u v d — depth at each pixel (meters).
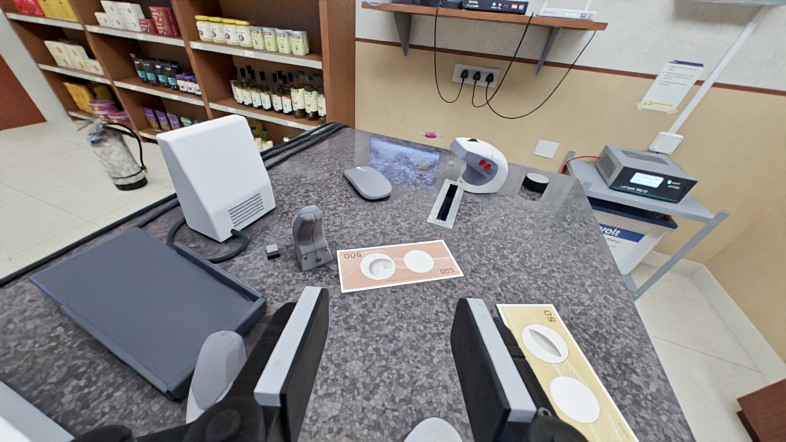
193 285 0.256
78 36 2.515
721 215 1.103
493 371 0.061
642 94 1.302
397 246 0.357
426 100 1.689
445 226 0.401
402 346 0.249
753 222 1.417
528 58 1.387
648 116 1.339
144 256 0.268
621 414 0.219
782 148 1.228
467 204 0.459
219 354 0.153
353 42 1.620
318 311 0.075
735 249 1.467
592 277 0.342
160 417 0.192
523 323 0.277
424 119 1.759
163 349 0.212
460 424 0.204
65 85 2.606
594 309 0.302
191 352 0.214
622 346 0.268
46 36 2.466
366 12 1.544
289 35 1.642
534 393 0.061
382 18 1.531
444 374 0.232
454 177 0.536
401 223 0.400
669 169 1.199
